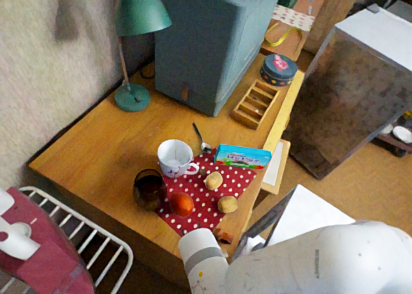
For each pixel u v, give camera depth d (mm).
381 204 1577
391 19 1203
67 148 657
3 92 506
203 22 562
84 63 670
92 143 677
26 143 618
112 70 794
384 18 1198
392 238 281
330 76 1208
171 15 589
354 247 237
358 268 225
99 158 653
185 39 619
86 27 620
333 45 1126
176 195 561
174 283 1156
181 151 637
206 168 679
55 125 679
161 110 780
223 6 513
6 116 536
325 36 2329
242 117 775
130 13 446
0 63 475
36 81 563
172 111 784
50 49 558
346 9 2097
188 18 573
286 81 909
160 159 570
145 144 698
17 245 329
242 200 639
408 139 1747
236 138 756
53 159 634
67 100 677
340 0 2082
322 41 2373
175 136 729
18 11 461
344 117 1257
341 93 1208
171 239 559
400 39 1090
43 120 633
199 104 772
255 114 800
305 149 1564
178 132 739
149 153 683
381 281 234
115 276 1151
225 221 601
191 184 645
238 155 645
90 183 610
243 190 655
